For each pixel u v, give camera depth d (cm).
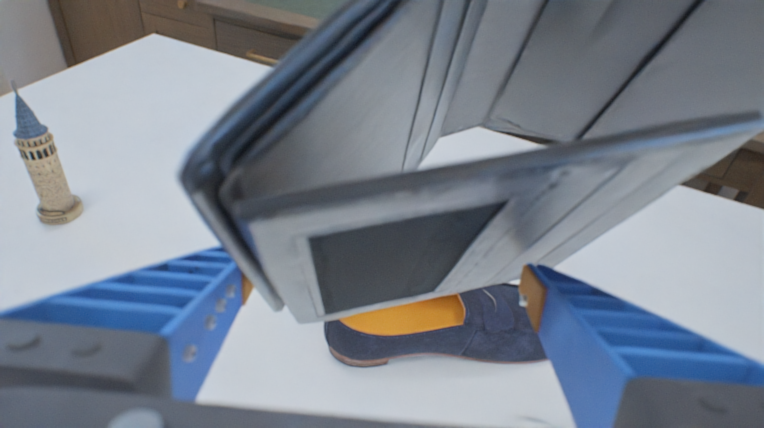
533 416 49.7
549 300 12.5
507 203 9.6
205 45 180.2
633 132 8.5
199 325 10.1
